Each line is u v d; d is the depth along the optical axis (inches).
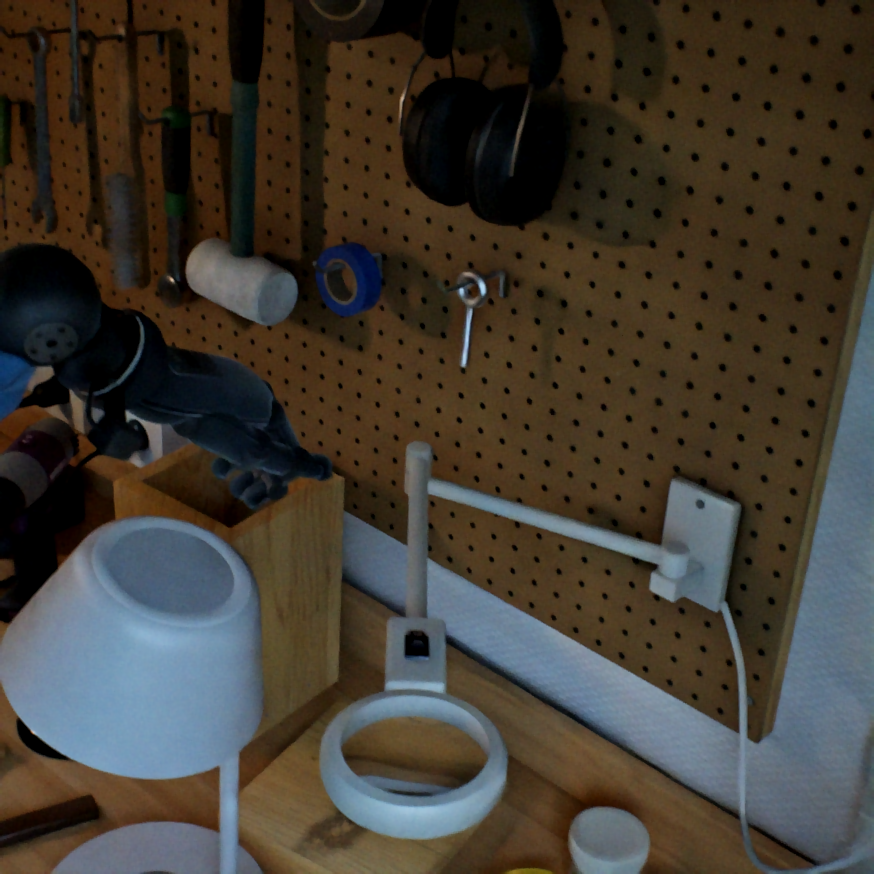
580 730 54.86
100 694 41.25
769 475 45.37
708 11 41.58
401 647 40.28
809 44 39.89
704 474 47.04
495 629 57.84
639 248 45.83
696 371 45.91
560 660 55.93
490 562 55.19
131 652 40.92
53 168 65.99
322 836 52.52
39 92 61.48
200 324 62.49
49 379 70.77
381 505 58.39
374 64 50.80
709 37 41.83
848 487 44.85
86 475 72.17
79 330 34.86
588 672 55.12
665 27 42.67
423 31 45.74
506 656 57.93
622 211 45.80
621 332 47.39
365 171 52.81
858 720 47.51
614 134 45.06
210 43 56.14
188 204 60.32
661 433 47.66
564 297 48.51
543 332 49.63
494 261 50.06
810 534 45.89
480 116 44.79
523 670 57.53
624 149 45.00
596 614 52.35
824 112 40.24
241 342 61.00
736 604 47.92
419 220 51.80
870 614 45.85
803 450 44.24
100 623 41.02
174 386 37.80
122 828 52.48
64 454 61.65
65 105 63.78
